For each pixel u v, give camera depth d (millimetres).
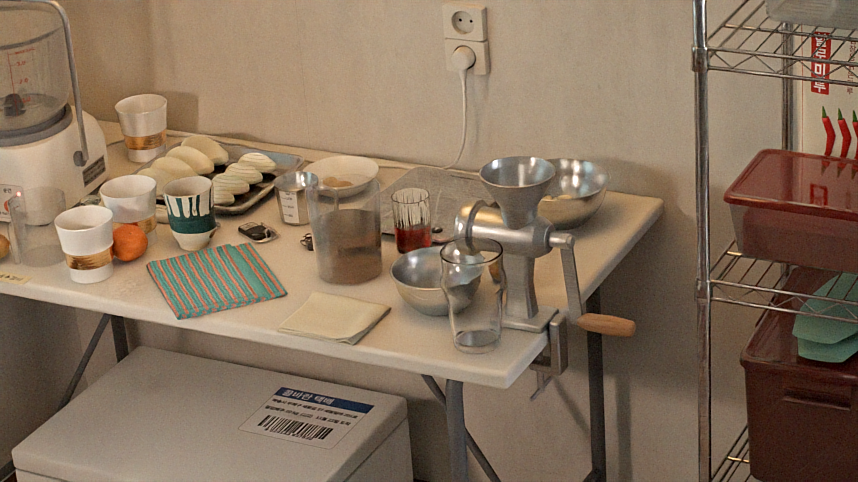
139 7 3575
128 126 3478
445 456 3688
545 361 2904
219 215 3292
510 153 3345
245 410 3496
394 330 2896
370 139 3464
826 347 2830
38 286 3111
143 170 3362
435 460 3703
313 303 2971
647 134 3210
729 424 3372
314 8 3403
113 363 3983
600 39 3177
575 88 3236
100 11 3620
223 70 3547
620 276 3348
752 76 3082
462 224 2830
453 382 2867
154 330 3892
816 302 2914
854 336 2854
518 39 3246
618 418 3472
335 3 3379
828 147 2939
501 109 3317
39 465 3412
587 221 3171
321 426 3430
